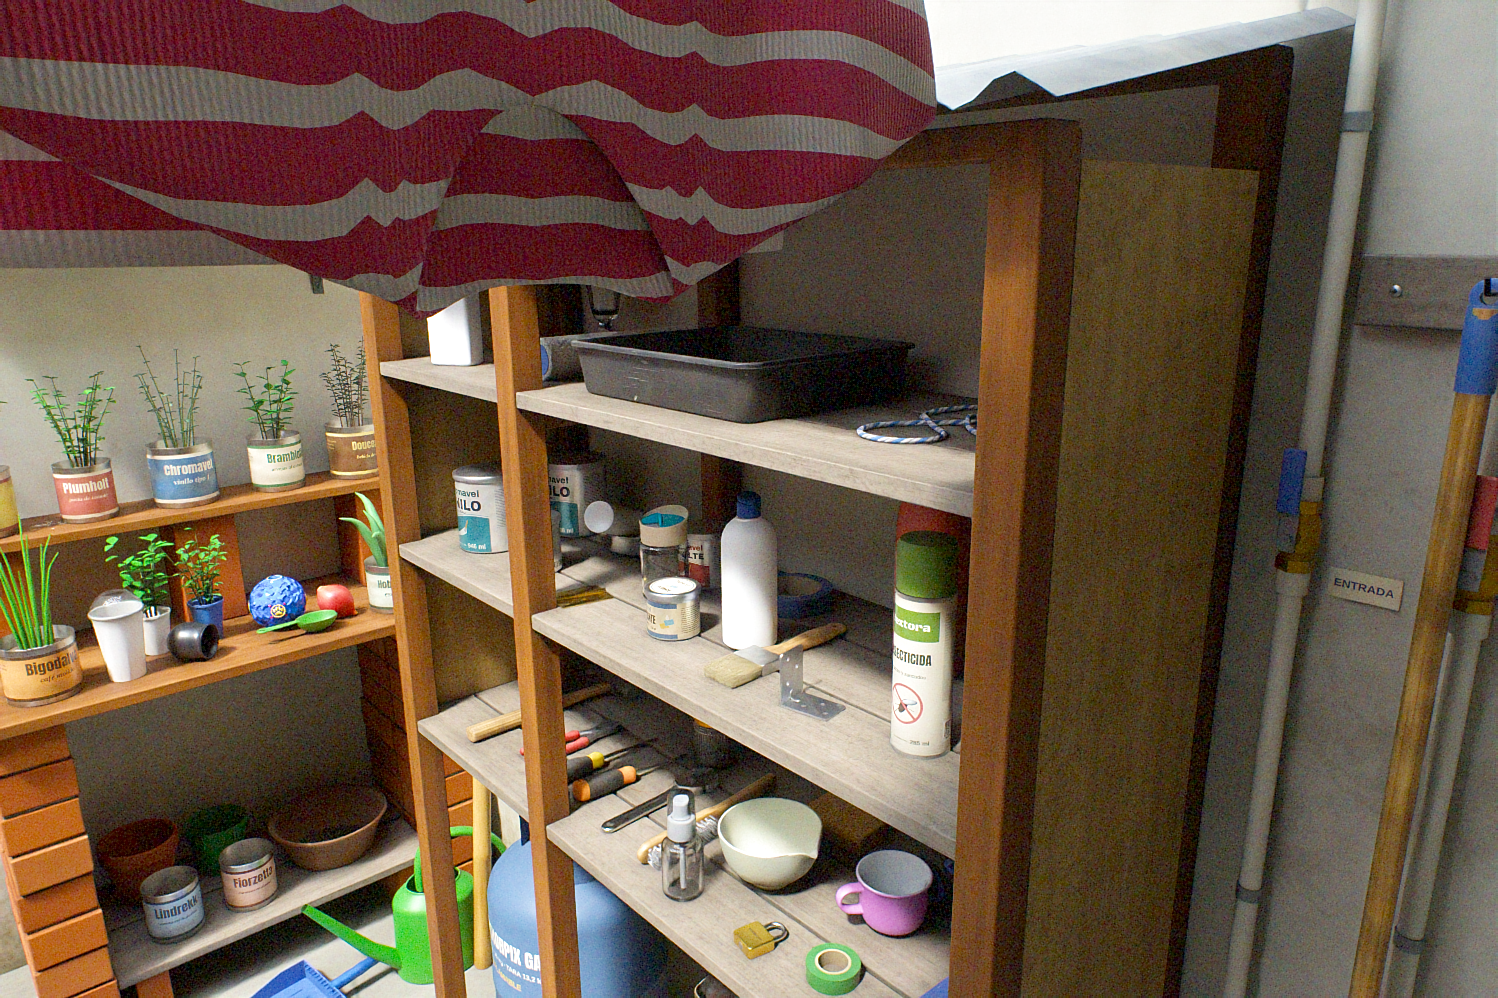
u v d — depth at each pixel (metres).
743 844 1.338
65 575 2.137
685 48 0.424
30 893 1.839
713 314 1.465
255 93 0.322
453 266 0.389
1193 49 0.692
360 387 2.346
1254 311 0.926
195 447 2.113
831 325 1.361
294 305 2.339
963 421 1.030
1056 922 0.894
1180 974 1.128
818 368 1.085
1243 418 0.955
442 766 1.793
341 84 0.337
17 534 1.948
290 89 0.329
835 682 1.140
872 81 0.479
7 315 1.988
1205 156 0.958
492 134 0.389
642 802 1.490
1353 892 0.979
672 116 0.426
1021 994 0.875
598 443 1.851
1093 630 0.836
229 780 2.447
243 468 2.333
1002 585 0.754
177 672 1.947
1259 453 0.971
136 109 0.295
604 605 1.381
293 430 2.315
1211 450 0.921
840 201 1.309
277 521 2.406
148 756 2.315
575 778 1.542
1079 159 0.692
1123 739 0.914
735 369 1.026
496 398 1.310
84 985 1.922
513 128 0.394
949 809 0.888
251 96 0.322
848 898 1.271
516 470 1.296
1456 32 0.798
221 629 2.104
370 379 1.609
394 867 2.337
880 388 1.165
